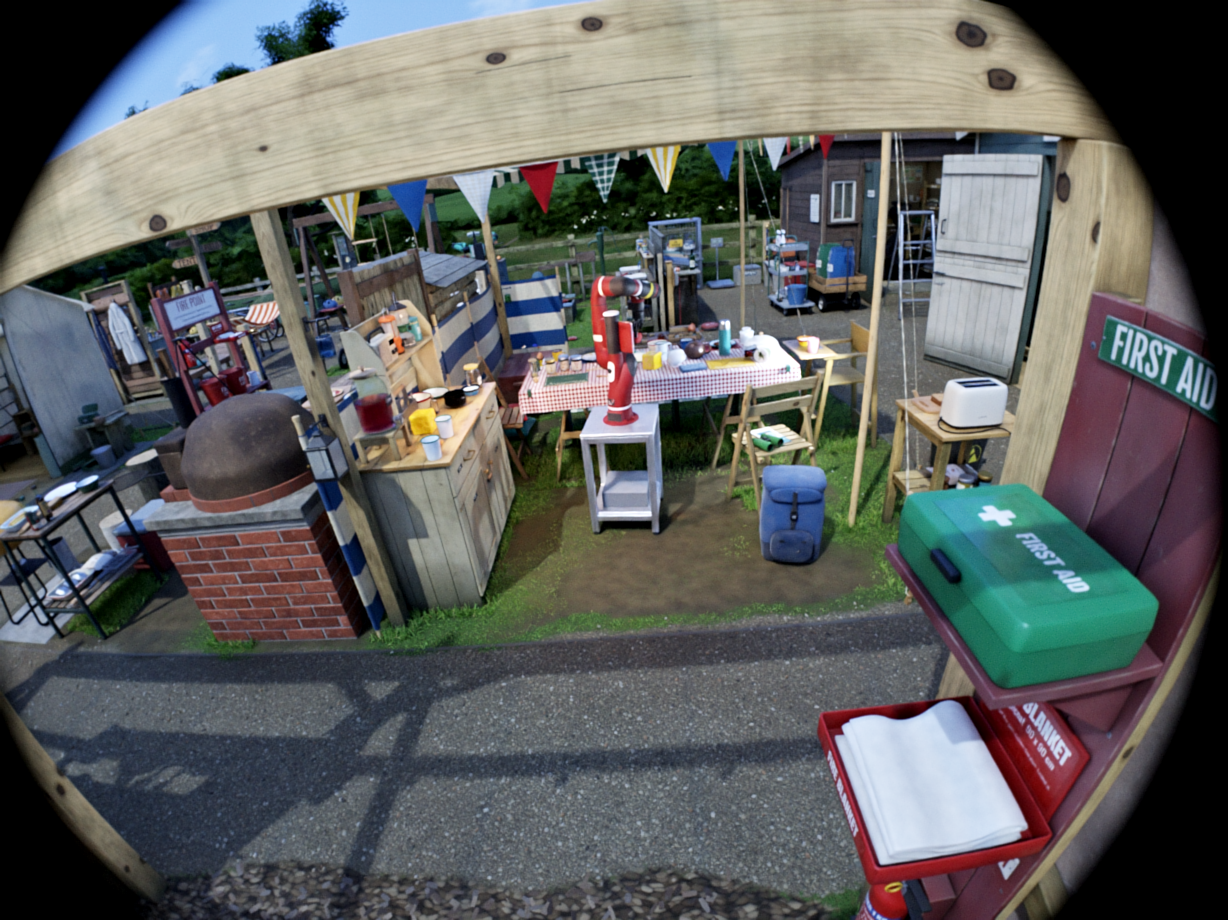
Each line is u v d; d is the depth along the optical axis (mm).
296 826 1852
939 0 472
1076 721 626
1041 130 526
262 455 2365
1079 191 549
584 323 8688
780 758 1921
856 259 8222
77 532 4201
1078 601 477
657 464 3491
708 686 2251
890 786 761
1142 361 494
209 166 572
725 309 8495
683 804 1816
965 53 497
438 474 2485
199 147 561
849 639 2376
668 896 1553
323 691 2442
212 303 5524
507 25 509
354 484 2377
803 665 2284
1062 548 547
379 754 2117
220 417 2372
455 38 515
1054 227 606
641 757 1998
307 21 17493
